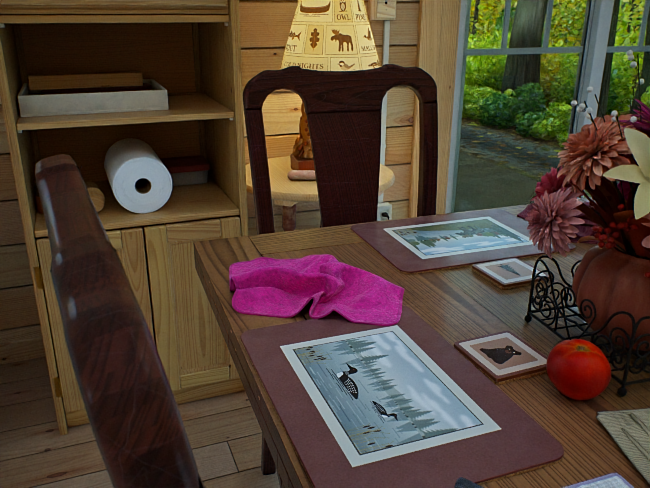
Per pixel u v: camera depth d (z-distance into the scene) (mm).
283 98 2200
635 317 675
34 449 1729
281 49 2143
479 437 589
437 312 841
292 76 1291
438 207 2570
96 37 1897
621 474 551
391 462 556
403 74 1352
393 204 2509
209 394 1948
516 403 649
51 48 1863
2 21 1416
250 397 726
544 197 708
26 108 1576
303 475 548
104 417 249
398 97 2361
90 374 255
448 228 1142
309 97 1308
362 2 1840
